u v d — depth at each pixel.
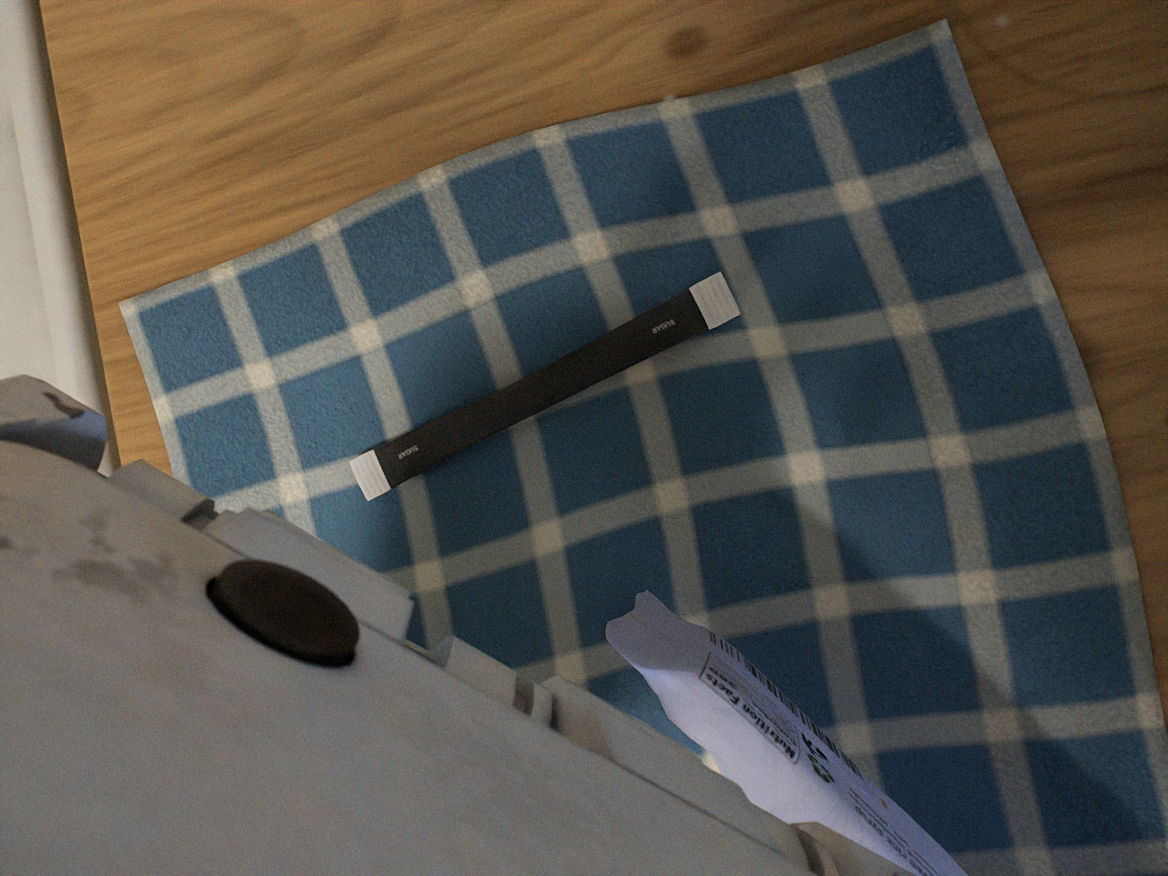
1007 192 0.213
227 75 0.255
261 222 0.252
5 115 0.292
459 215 0.238
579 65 0.235
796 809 0.166
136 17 0.261
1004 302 0.212
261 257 0.249
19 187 0.290
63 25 0.266
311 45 0.250
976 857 0.211
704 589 0.225
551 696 0.051
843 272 0.220
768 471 0.222
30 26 0.294
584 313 0.232
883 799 0.192
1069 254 0.212
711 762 0.223
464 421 0.230
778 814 0.167
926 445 0.215
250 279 0.249
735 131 0.225
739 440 0.224
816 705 0.219
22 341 0.289
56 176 0.291
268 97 0.252
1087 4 0.212
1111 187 0.210
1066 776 0.207
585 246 0.232
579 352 0.226
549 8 0.237
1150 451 0.207
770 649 0.221
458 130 0.241
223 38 0.255
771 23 0.226
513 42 0.239
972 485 0.213
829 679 0.218
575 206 0.232
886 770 0.215
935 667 0.214
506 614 0.234
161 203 0.258
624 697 0.228
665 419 0.228
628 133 0.230
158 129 0.259
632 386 0.229
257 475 0.247
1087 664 0.207
